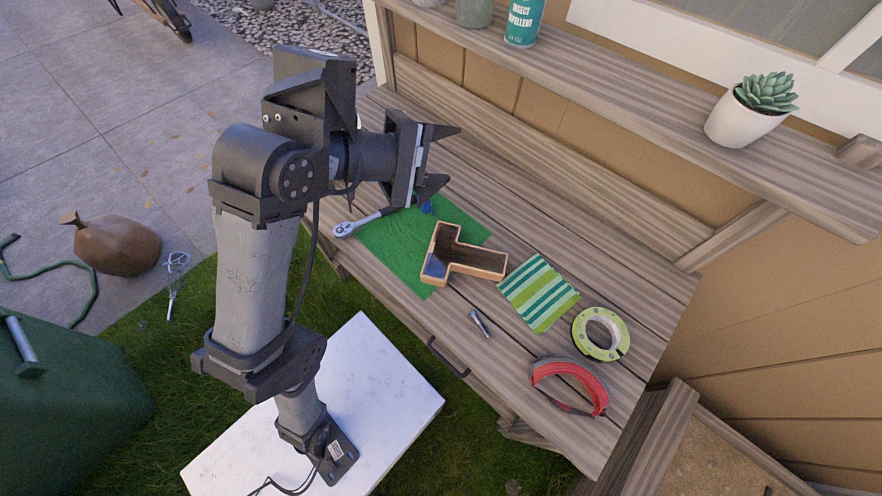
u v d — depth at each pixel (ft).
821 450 3.235
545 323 2.430
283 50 0.887
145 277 5.655
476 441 4.400
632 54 2.081
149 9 8.601
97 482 4.134
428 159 3.275
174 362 4.954
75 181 6.705
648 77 1.909
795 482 3.127
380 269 2.649
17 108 7.805
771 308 2.589
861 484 3.172
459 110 3.286
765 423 3.534
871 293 2.054
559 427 2.100
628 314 2.502
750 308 2.719
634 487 3.029
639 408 3.954
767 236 2.252
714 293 2.866
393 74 3.606
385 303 4.517
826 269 2.138
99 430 3.807
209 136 7.430
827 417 2.920
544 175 3.075
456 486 4.193
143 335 5.150
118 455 4.350
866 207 1.444
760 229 2.055
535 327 2.415
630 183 2.560
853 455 3.003
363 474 2.076
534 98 2.801
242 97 8.145
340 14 10.274
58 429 3.346
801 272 2.256
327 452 2.105
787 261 2.271
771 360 2.925
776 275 2.388
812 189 1.492
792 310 2.482
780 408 3.237
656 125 1.697
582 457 2.020
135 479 4.196
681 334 3.509
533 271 2.643
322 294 5.277
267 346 1.064
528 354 2.328
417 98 3.631
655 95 1.824
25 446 3.168
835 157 1.598
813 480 3.616
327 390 2.319
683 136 1.658
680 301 2.556
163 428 4.496
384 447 2.151
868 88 1.477
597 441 2.064
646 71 1.939
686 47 1.822
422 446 4.457
